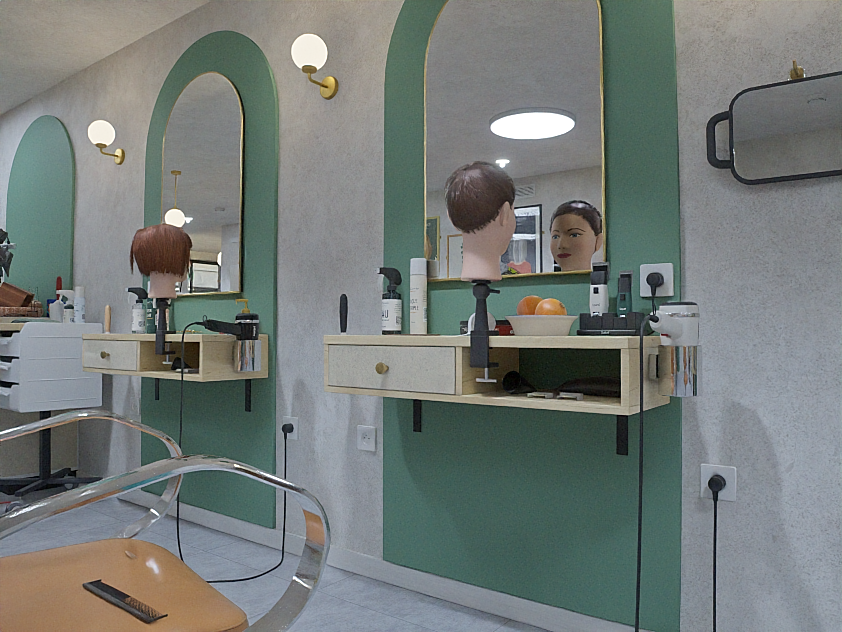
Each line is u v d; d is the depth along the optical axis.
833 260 1.403
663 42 1.621
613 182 1.695
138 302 2.946
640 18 1.657
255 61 2.601
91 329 3.097
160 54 3.074
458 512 1.961
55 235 3.661
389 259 2.148
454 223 1.555
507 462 1.864
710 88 1.569
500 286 1.893
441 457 2.003
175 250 2.353
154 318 2.892
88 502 0.660
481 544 1.909
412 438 2.073
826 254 1.412
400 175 2.129
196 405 2.781
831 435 1.397
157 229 2.348
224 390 2.664
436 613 1.898
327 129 2.368
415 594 2.040
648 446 1.623
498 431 1.885
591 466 1.712
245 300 2.498
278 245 2.513
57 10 2.885
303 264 2.425
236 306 2.629
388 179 2.160
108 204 3.332
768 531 1.467
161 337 2.392
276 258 2.510
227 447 2.644
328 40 2.378
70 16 2.946
